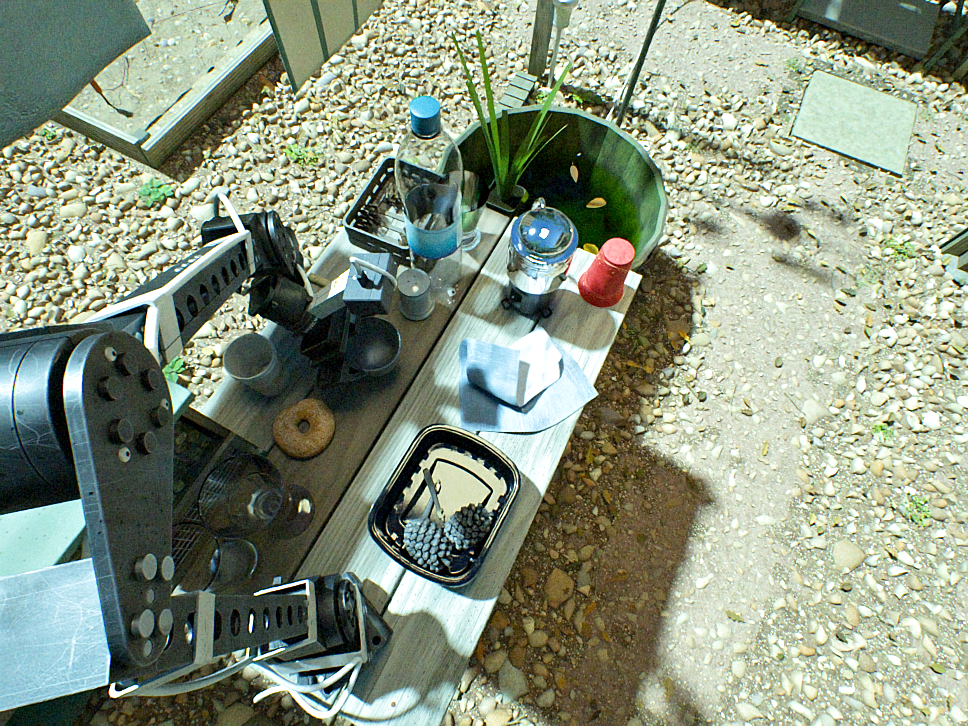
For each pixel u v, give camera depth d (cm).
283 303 60.1
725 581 138.8
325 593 49.7
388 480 65.2
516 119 153.9
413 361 79.0
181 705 124.0
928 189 198.5
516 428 74.5
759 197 193.6
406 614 65.3
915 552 145.6
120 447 19.2
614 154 155.9
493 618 133.7
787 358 166.2
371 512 63.6
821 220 189.7
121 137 176.7
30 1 48.1
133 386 20.8
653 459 151.8
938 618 138.7
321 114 199.1
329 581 50.9
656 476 149.5
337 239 87.3
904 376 166.4
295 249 64.1
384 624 63.9
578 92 211.4
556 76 214.4
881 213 194.0
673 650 131.7
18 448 17.1
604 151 158.1
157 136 177.7
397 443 73.9
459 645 64.1
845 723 127.4
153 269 171.2
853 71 223.1
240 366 72.0
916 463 156.0
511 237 68.3
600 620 133.2
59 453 17.4
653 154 199.9
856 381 165.5
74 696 118.9
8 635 17.6
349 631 50.0
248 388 76.2
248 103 202.6
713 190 194.7
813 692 128.8
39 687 17.0
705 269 178.7
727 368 164.2
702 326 170.6
